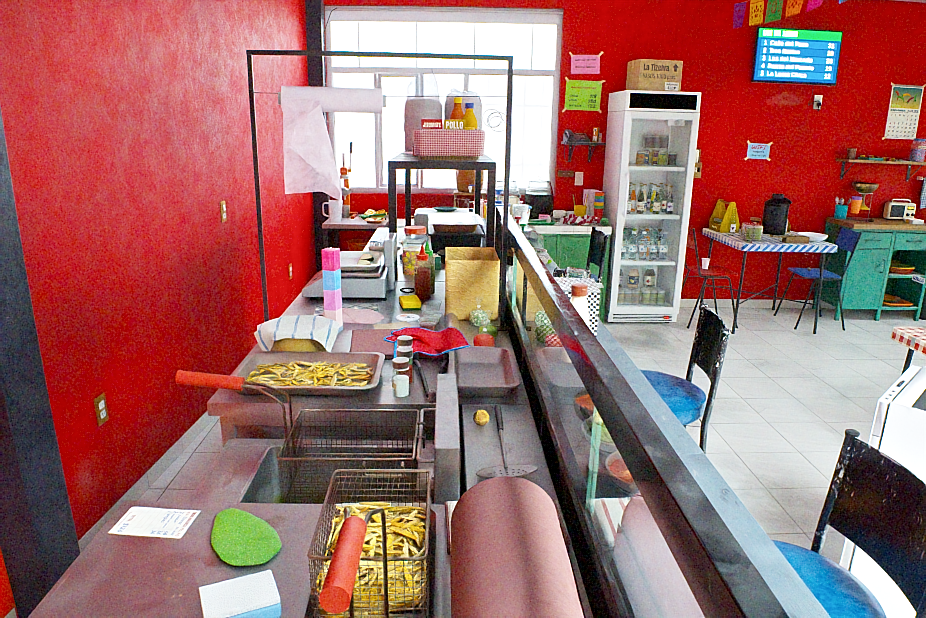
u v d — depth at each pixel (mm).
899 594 1925
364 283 2307
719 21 5194
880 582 1962
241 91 3790
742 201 5624
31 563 1952
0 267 1765
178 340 3111
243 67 3804
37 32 2033
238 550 942
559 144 5456
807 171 5559
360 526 652
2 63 1887
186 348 3198
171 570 907
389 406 1478
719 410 3735
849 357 4633
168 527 1004
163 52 2860
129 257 2655
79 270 2320
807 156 5521
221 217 3566
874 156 5530
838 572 1247
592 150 5475
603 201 5265
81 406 2351
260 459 1367
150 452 2863
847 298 5484
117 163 2540
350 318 2090
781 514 2713
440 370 1624
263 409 1474
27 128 2014
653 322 5423
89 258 2378
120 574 894
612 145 5186
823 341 4985
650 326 5312
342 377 1607
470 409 1454
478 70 5324
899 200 5646
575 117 5395
